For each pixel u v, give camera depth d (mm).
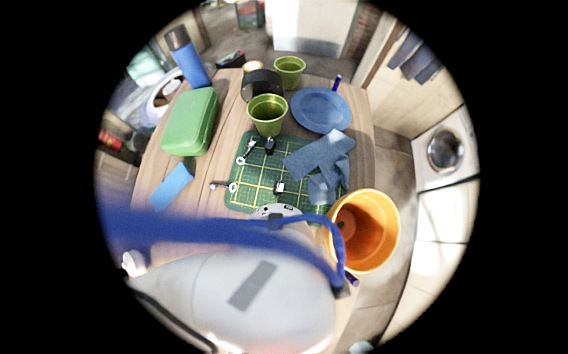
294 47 1484
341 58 1561
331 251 185
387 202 210
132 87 1488
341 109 389
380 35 498
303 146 361
